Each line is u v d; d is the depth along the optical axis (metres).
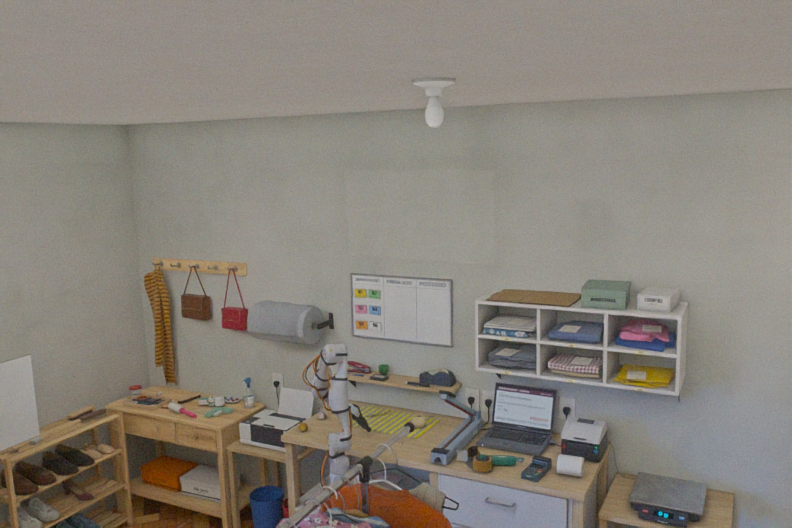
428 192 3.775
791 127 2.970
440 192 3.744
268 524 4.227
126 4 1.002
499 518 3.200
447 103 3.305
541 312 3.295
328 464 4.380
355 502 2.077
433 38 1.377
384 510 2.027
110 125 4.573
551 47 1.542
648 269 3.325
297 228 4.200
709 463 3.342
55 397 4.316
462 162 3.660
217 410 4.365
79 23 1.133
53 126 4.205
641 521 3.077
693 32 1.383
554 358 3.389
